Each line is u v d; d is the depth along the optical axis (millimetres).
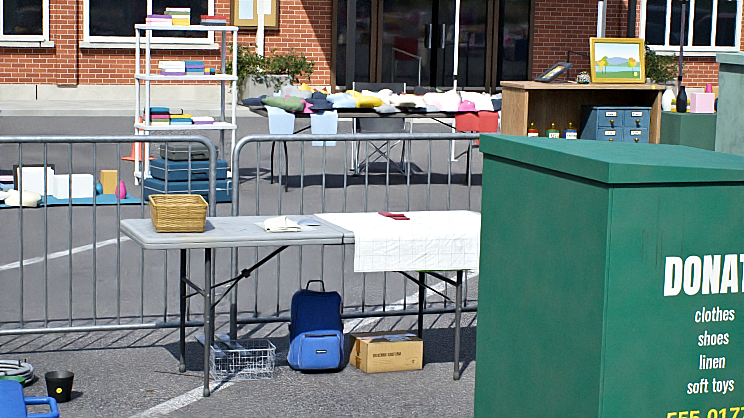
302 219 7429
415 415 6755
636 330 4314
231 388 7133
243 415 6681
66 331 7670
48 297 9127
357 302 9223
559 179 4498
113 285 9552
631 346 4316
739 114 8180
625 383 4326
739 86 8174
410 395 7093
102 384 7144
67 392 6810
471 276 10193
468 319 8817
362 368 7525
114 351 7804
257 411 6751
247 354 7761
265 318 8021
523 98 7684
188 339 8119
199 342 8056
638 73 8008
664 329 4346
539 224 4627
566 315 4477
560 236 4501
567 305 4470
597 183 4284
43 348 7828
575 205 4409
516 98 7759
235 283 7161
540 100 7991
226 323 8538
